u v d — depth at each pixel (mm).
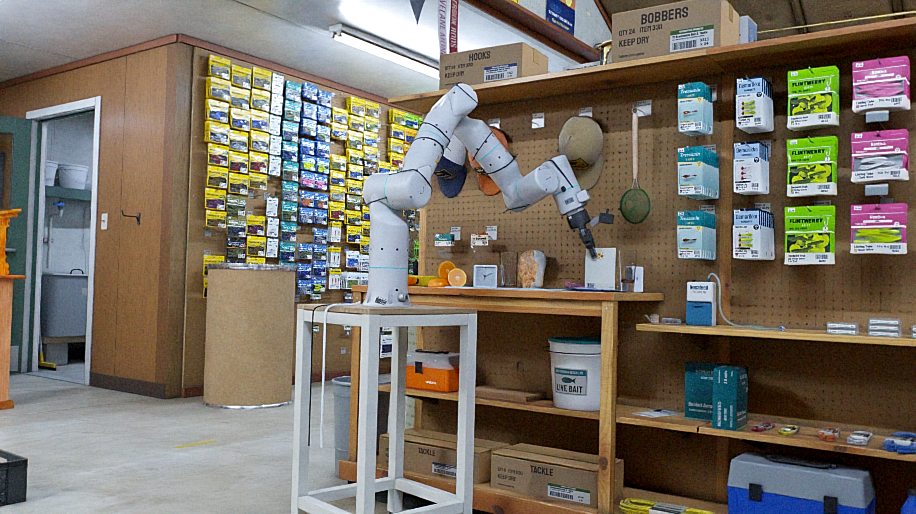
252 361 4884
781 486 2163
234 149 5493
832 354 2381
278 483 3112
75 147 7535
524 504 2472
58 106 6090
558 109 2967
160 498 2860
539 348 2974
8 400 4654
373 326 2197
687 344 2643
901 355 2274
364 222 6570
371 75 6162
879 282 2315
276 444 3845
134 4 4685
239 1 4589
